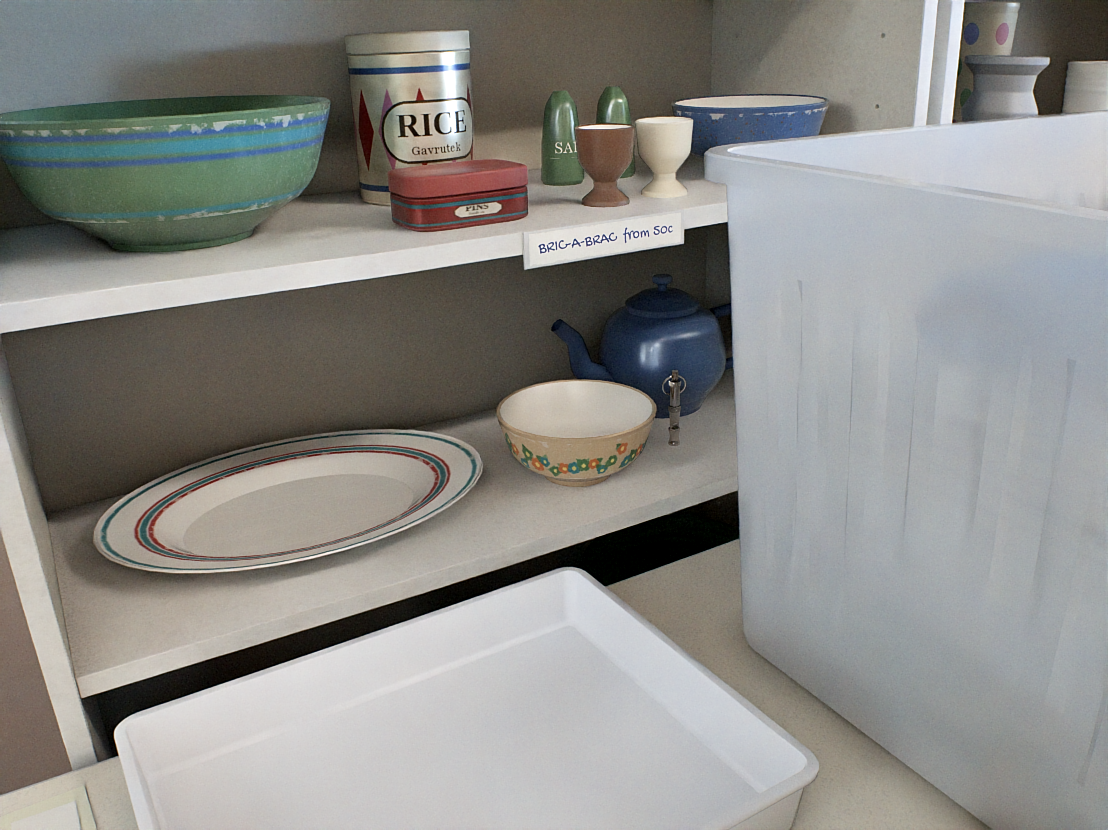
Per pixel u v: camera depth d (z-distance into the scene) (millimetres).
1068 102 1177
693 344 978
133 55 777
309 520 824
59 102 760
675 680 662
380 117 786
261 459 902
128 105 763
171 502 826
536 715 669
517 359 1066
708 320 999
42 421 832
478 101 945
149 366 865
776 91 994
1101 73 1127
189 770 625
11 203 765
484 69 937
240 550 778
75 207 606
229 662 1003
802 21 941
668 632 763
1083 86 1149
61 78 755
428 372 1014
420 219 699
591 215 747
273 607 708
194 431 905
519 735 650
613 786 603
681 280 1149
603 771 616
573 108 872
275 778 617
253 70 829
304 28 839
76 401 841
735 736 612
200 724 629
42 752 938
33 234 739
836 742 638
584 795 597
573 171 885
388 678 698
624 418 935
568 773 615
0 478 558
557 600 763
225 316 886
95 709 841
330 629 1054
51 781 622
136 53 777
